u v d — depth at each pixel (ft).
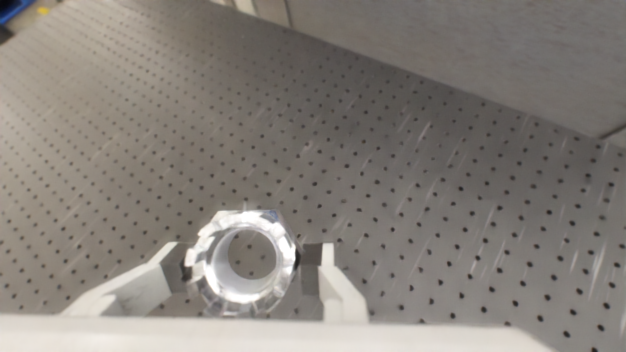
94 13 2.045
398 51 1.672
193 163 1.308
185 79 1.586
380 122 1.263
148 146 1.395
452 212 1.038
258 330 0.216
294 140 1.285
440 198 1.068
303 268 0.330
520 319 0.863
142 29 1.865
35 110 1.645
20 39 2.029
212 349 0.201
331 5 1.676
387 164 1.164
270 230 0.365
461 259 0.963
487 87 1.521
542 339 0.834
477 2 1.194
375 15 1.553
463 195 1.061
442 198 1.067
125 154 1.393
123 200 1.271
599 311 0.844
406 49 1.625
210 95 1.494
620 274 0.879
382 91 1.341
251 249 1.084
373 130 1.262
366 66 1.428
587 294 0.868
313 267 0.328
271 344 0.203
